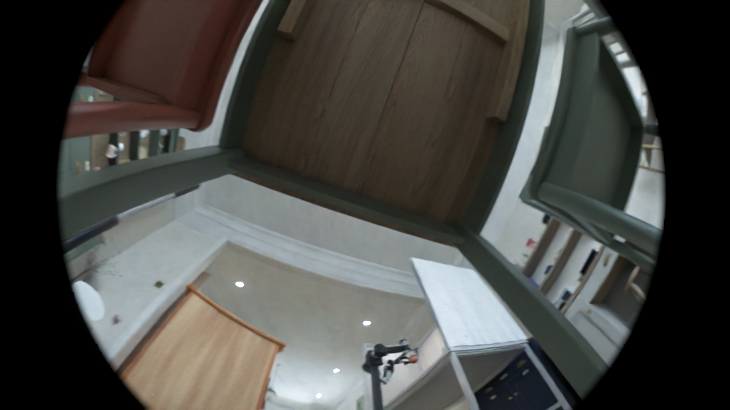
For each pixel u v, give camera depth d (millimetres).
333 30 454
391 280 3082
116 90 161
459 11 412
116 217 404
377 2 431
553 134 263
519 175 2364
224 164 436
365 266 3115
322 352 3817
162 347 704
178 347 796
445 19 446
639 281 508
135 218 1471
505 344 983
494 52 471
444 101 515
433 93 509
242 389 859
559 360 154
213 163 388
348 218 2932
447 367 977
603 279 666
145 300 1072
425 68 490
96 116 75
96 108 74
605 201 307
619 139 262
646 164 628
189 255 1888
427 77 497
